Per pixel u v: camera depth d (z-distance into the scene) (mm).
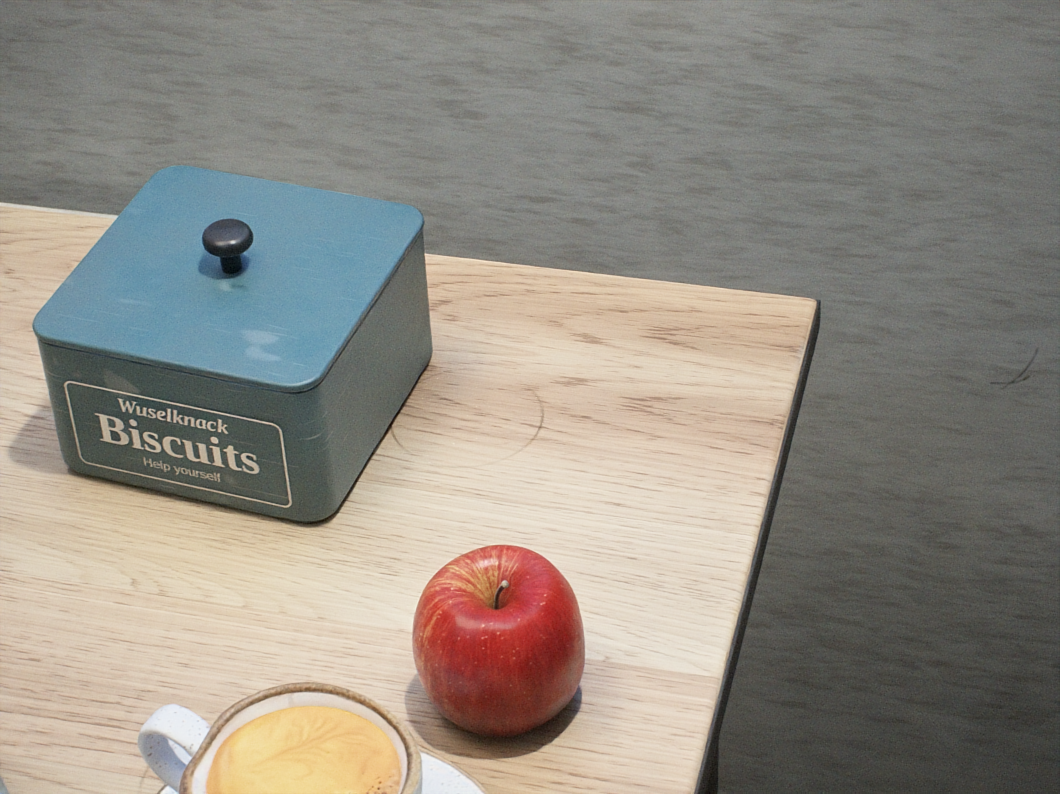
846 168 1436
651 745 1033
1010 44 1356
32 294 1302
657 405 1211
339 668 1075
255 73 1495
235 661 1081
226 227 1146
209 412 1119
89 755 1039
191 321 1129
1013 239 1440
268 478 1134
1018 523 1582
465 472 1176
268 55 1484
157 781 1026
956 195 1430
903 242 1460
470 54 1448
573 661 1021
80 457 1171
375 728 953
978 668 1676
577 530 1141
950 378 1519
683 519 1144
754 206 1470
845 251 1475
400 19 1443
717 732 1057
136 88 1524
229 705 1060
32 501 1170
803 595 1671
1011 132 1392
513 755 1031
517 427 1201
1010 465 1552
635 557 1125
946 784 1760
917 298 1485
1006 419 1529
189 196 1210
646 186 1479
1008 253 1447
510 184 1503
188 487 1158
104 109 1542
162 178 1223
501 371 1236
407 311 1191
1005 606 1632
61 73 1531
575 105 1453
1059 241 1433
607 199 1493
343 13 1450
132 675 1076
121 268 1164
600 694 1057
